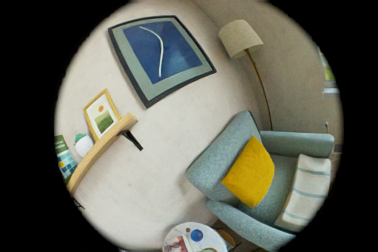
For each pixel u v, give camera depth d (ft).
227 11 1.232
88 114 0.615
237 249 0.895
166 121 1.346
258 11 0.717
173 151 1.421
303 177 0.884
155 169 1.250
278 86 2.136
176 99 1.417
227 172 1.441
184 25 1.241
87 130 0.640
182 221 1.497
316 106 1.260
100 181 0.701
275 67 1.813
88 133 0.651
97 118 0.694
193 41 1.458
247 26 1.063
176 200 1.437
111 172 0.843
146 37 0.921
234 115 2.277
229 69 2.189
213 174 1.345
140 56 0.958
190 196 1.616
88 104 0.599
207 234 0.888
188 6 1.241
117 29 0.527
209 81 1.785
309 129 1.800
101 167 0.752
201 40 1.627
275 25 0.796
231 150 1.560
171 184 1.394
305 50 0.662
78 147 0.376
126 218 0.814
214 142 1.696
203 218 1.877
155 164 1.253
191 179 1.239
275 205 0.972
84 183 0.486
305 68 1.023
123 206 0.851
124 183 0.944
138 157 1.109
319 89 0.928
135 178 1.058
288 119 2.455
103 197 0.665
